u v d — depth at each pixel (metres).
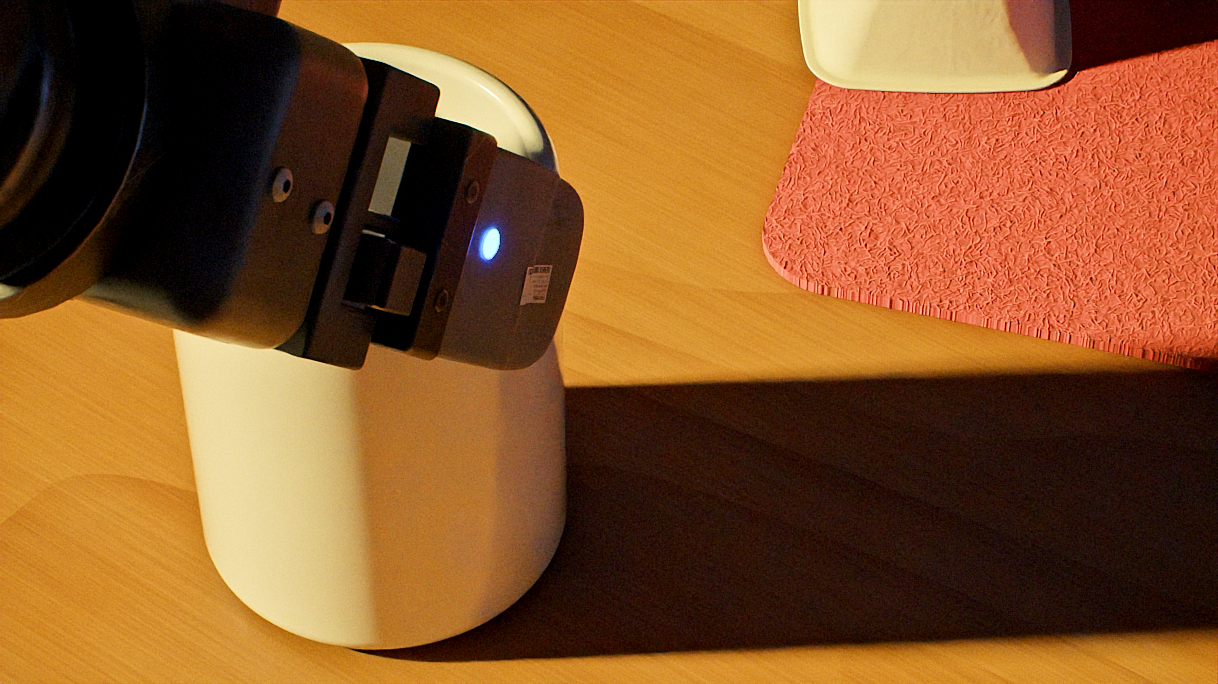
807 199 0.792
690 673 0.697
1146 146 0.808
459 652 0.699
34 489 0.727
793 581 0.715
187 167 0.528
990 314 0.767
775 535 0.724
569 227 0.619
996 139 0.808
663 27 0.838
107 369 0.752
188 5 0.534
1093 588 0.716
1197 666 0.702
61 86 0.510
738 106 0.818
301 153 0.537
